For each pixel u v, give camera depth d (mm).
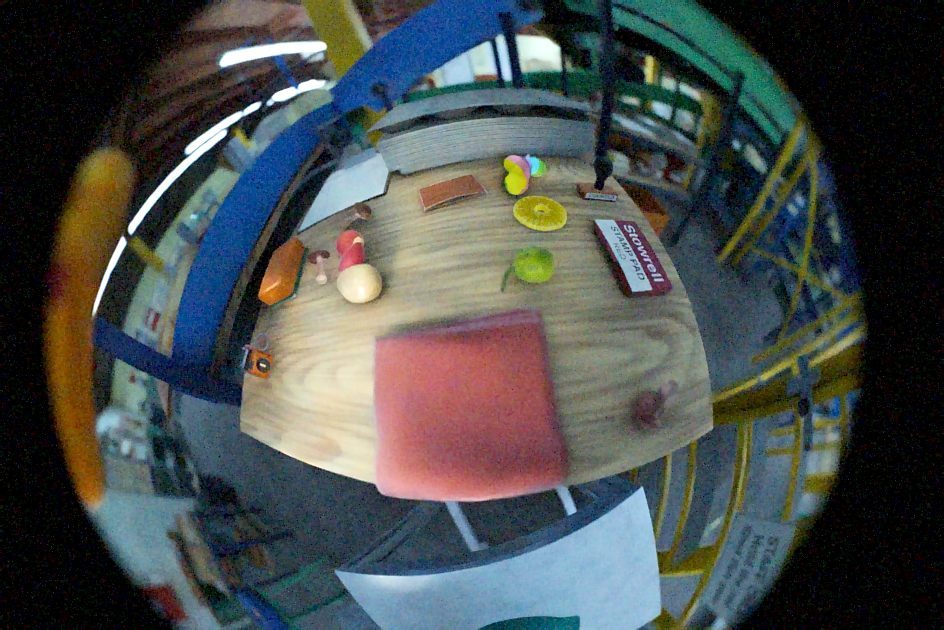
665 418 135
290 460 1008
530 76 846
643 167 688
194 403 1519
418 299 238
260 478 972
